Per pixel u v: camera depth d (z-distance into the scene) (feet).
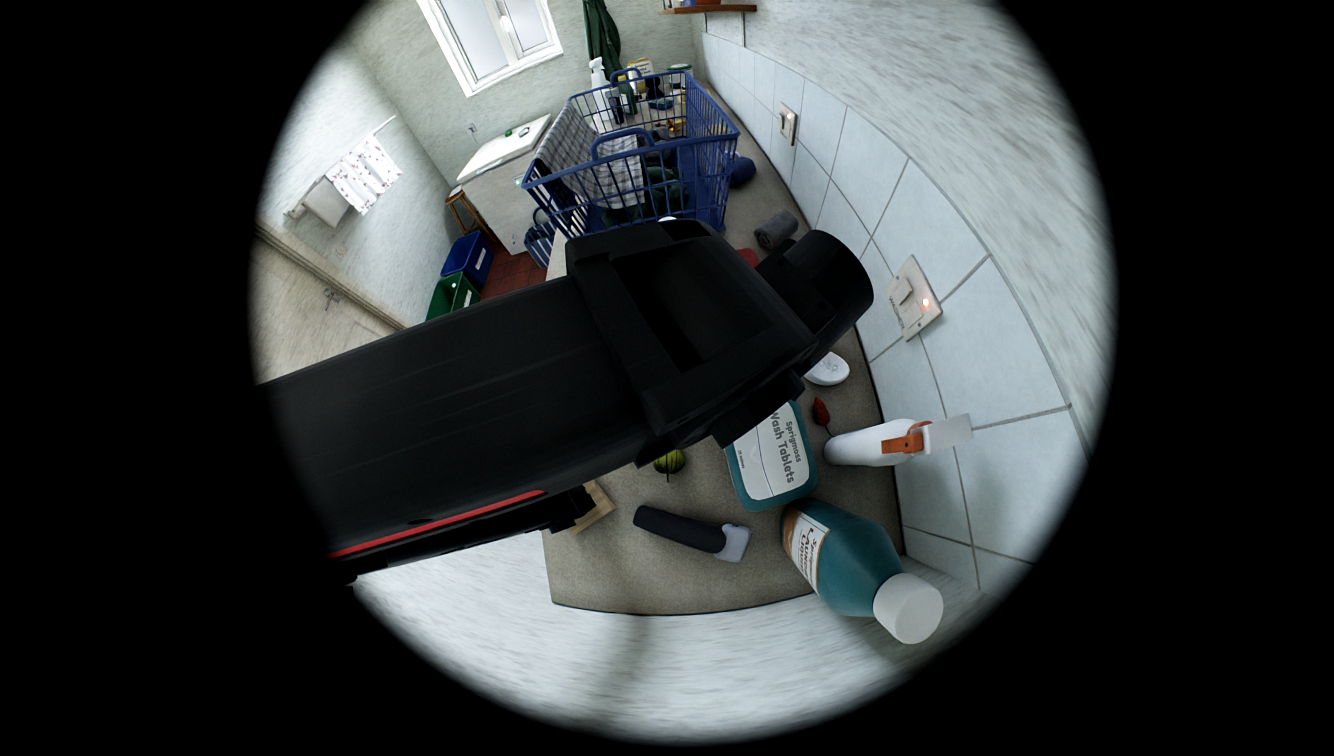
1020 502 0.290
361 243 2.883
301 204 1.494
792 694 0.258
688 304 0.250
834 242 0.438
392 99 2.953
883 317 1.158
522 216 5.342
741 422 0.238
